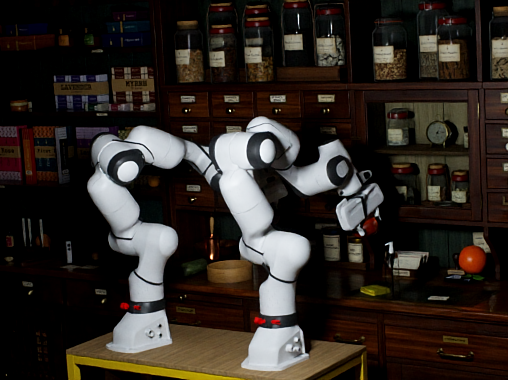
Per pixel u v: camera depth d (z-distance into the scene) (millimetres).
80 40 5287
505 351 3853
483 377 3908
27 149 5337
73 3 5022
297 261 3718
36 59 5440
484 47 4072
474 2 4286
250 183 3661
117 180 3825
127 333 4022
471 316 3870
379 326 4084
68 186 5223
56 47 5367
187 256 4935
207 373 3779
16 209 5647
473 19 4297
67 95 5281
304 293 4229
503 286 4170
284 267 3739
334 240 4600
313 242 4661
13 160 5501
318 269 4592
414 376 4044
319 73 4532
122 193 3922
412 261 4372
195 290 4451
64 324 5068
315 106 4442
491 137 4092
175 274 4642
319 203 4495
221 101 4662
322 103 4424
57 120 5428
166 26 4771
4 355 5289
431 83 4165
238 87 4593
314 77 4546
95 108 5078
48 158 5415
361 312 4117
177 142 3956
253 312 4358
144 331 4038
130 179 3837
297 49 4578
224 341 4072
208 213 5039
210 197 4758
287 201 4569
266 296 3796
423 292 4149
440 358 3982
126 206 3939
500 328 3851
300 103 4478
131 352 3996
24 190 5601
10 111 5324
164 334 4093
